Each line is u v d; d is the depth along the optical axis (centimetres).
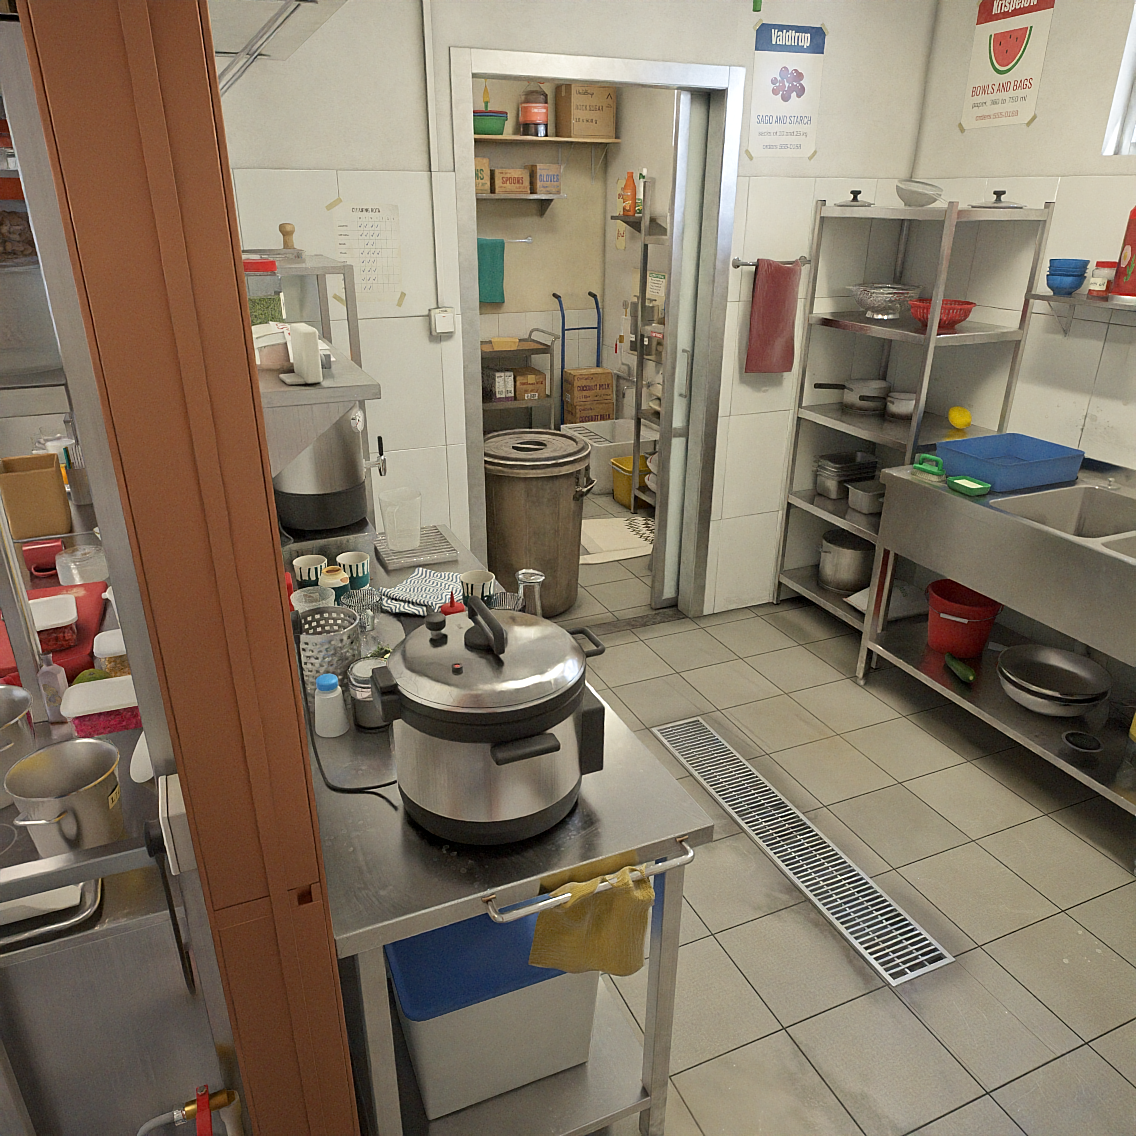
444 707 122.2
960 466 294.6
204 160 73.1
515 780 127.5
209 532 83.4
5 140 183.3
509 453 366.7
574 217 587.0
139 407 78.0
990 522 267.2
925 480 296.2
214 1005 122.7
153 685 102.2
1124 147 281.5
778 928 225.5
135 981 123.7
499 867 129.3
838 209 327.3
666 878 143.6
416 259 286.6
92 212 71.3
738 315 343.2
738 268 335.4
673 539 386.9
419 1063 152.9
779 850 252.4
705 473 365.0
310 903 105.8
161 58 69.3
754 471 374.9
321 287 273.3
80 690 173.9
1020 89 303.1
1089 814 267.9
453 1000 149.5
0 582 163.7
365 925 118.9
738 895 236.1
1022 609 262.2
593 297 600.0
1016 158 308.7
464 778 126.6
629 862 134.3
